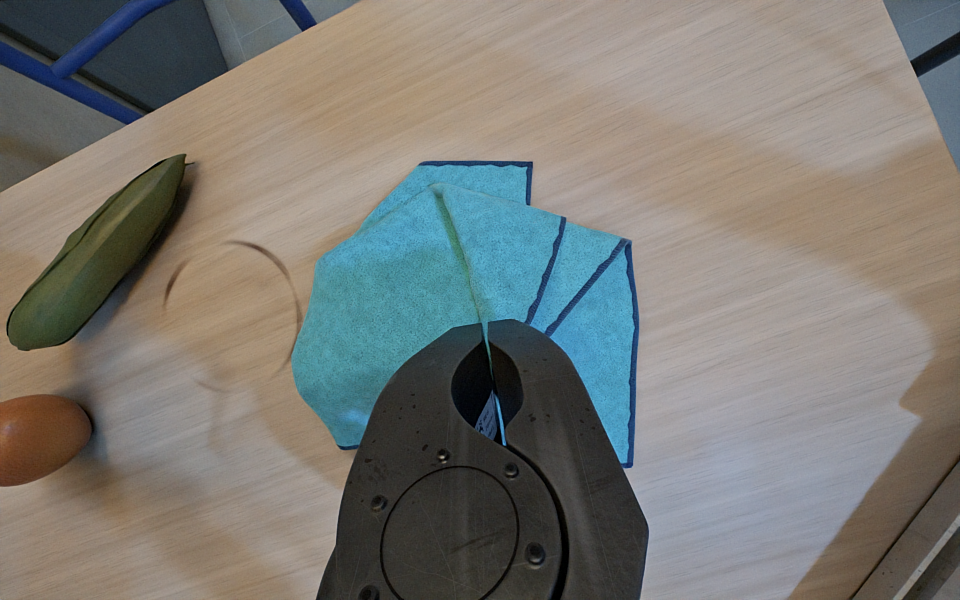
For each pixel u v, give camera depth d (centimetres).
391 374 19.1
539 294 18.3
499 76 22.0
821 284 19.9
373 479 7.7
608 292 20.7
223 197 24.5
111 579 26.0
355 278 20.0
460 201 19.8
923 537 18.5
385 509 7.0
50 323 22.6
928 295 19.2
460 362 11.6
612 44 21.2
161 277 25.2
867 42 19.5
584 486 6.7
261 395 24.3
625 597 5.1
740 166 20.4
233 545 24.7
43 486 26.7
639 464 21.2
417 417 9.3
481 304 18.5
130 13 40.1
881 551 19.7
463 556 6.0
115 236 22.3
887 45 19.4
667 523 21.1
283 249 24.0
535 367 10.3
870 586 19.3
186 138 24.9
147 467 25.5
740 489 20.5
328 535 23.8
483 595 5.4
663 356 21.0
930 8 82.5
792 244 20.1
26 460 22.1
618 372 21.1
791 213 20.0
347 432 21.9
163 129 25.1
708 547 20.8
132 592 25.8
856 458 19.8
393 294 19.8
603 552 5.6
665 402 21.0
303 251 23.8
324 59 23.5
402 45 22.8
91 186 25.9
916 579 18.0
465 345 12.9
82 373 26.1
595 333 20.2
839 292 19.8
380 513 7.0
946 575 17.6
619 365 21.0
